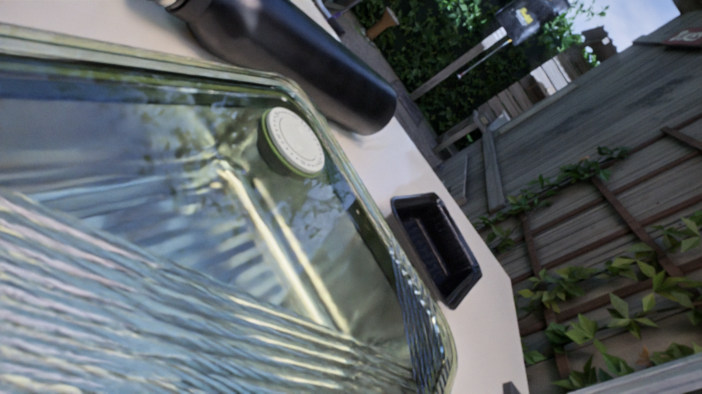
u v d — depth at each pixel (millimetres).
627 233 1079
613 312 832
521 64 4583
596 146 1681
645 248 939
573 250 1171
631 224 1076
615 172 1400
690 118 1369
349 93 410
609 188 1335
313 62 362
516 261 1316
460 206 2118
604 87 2286
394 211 377
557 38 4740
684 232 884
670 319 787
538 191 1666
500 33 4406
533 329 986
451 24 4643
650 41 2399
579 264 1100
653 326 797
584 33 4033
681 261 891
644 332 799
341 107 420
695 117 1354
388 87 465
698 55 1821
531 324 1026
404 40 4869
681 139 1277
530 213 1488
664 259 900
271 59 337
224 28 302
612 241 1095
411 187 583
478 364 447
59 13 235
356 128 467
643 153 1389
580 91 2528
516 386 504
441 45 4692
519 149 2306
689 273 850
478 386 418
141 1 303
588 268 1017
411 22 4725
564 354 852
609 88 2219
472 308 524
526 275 1196
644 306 799
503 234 1420
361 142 517
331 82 388
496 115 4496
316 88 384
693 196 1043
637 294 889
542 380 855
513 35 4155
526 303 1105
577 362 838
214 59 342
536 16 4037
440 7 4592
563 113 2362
